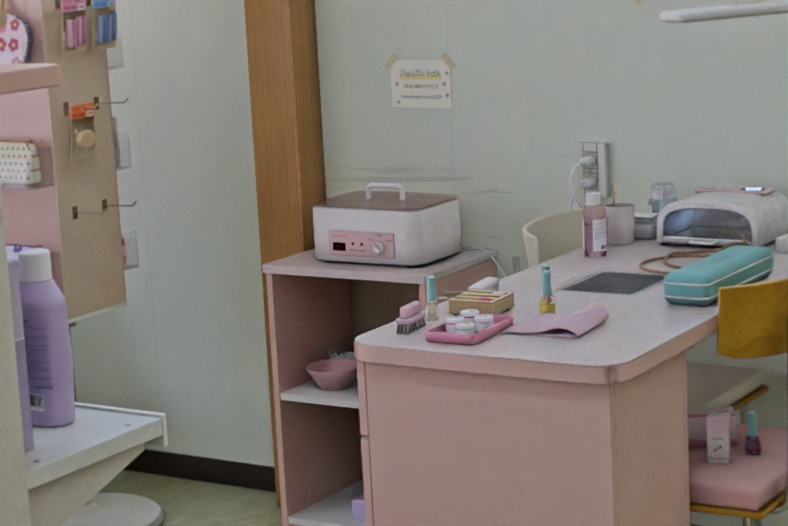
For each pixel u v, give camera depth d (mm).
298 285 4399
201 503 4761
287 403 4388
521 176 4286
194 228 4814
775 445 3432
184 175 4800
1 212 1677
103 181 4464
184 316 4884
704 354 4126
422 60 4365
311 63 4493
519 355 2992
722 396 3800
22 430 1715
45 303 1844
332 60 4499
